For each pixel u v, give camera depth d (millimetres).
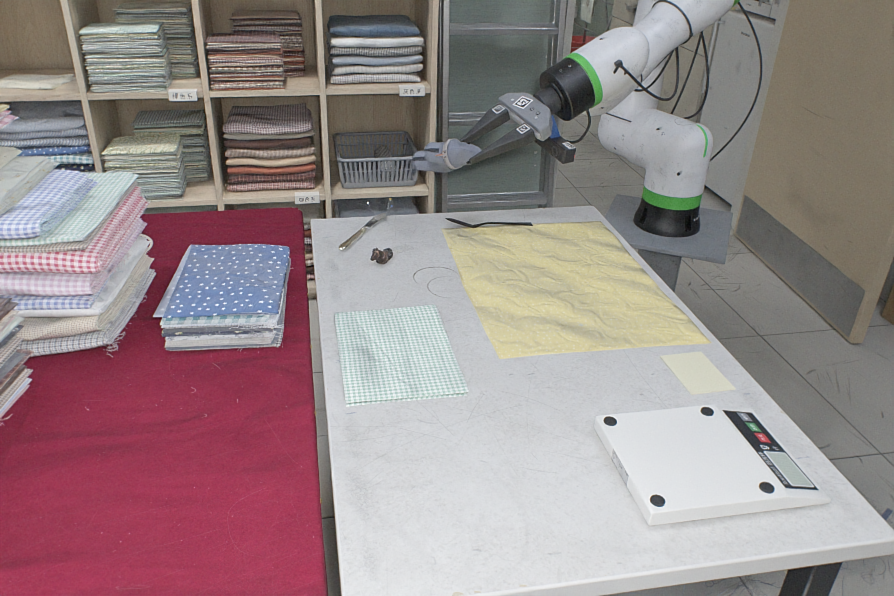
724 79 3449
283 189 2511
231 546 738
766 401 971
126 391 950
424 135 2547
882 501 1880
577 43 5651
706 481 806
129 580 700
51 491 796
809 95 2692
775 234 2936
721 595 1621
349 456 860
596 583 719
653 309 1170
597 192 3676
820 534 775
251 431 889
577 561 736
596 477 840
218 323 1012
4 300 890
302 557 728
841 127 2522
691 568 735
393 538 756
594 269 1284
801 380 2329
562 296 1196
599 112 1494
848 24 2470
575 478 838
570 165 4011
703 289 2832
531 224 1434
